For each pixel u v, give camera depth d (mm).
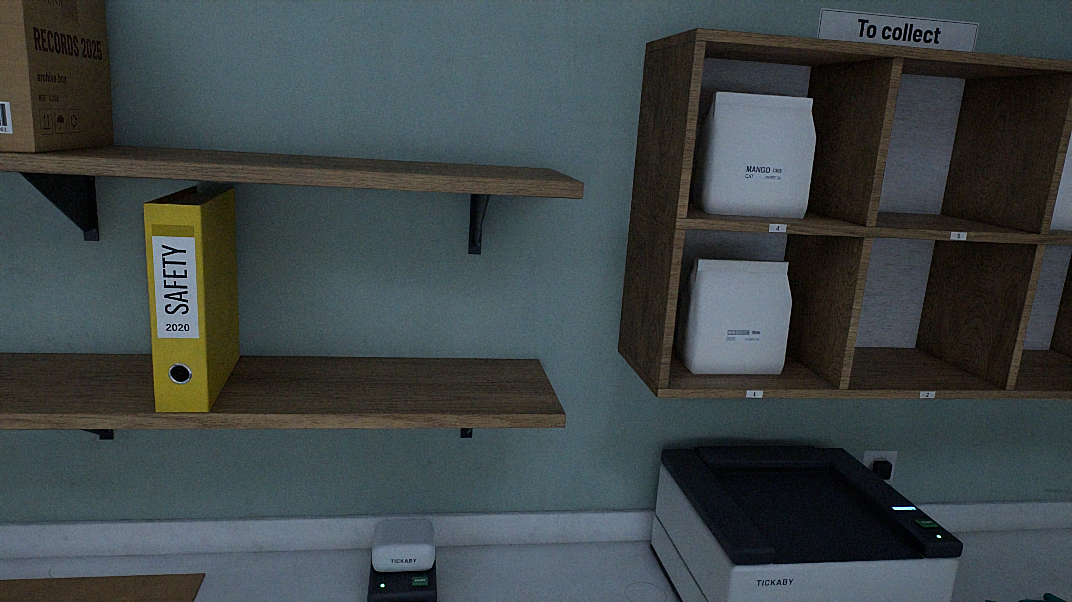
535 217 1454
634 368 1418
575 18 1376
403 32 1337
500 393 1317
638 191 1420
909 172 1541
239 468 1484
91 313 1371
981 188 1461
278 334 1432
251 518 1503
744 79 1443
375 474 1531
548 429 1565
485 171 1248
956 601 1500
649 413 1592
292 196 1376
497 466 1568
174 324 1120
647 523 1635
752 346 1373
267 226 1382
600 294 1512
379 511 1552
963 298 1501
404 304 1456
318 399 1237
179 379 1208
